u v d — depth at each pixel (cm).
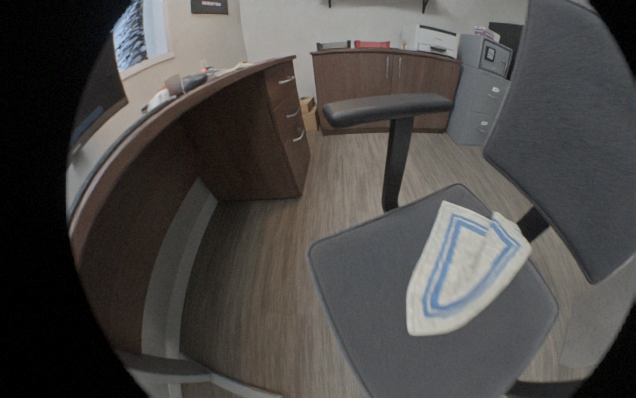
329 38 115.1
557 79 11.5
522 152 23.3
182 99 15.2
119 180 17.2
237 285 59.7
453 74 107.4
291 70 72.5
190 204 68.8
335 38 115.7
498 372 10.3
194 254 65.0
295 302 58.1
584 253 11.3
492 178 109.4
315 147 135.1
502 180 108.0
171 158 44.4
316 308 57.1
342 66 102.9
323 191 101.2
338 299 22.9
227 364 32.0
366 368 15.7
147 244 28.1
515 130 23.3
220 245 72.9
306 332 49.8
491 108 110.9
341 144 137.2
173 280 44.7
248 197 91.0
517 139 23.5
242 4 69.0
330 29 108.6
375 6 94.0
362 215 89.2
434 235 29.6
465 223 30.7
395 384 13.2
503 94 99.8
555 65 10.5
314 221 86.5
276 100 58.7
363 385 13.8
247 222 84.6
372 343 18.3
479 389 9.3
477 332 16.8
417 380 13.1
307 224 85.1
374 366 15.7
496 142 28.5
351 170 114.2
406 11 96.9
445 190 39.8
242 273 64.2
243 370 32.5
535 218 26.9
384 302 22.5
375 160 121.7
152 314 22.5
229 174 76.4
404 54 97.7
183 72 48.4
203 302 49.5
